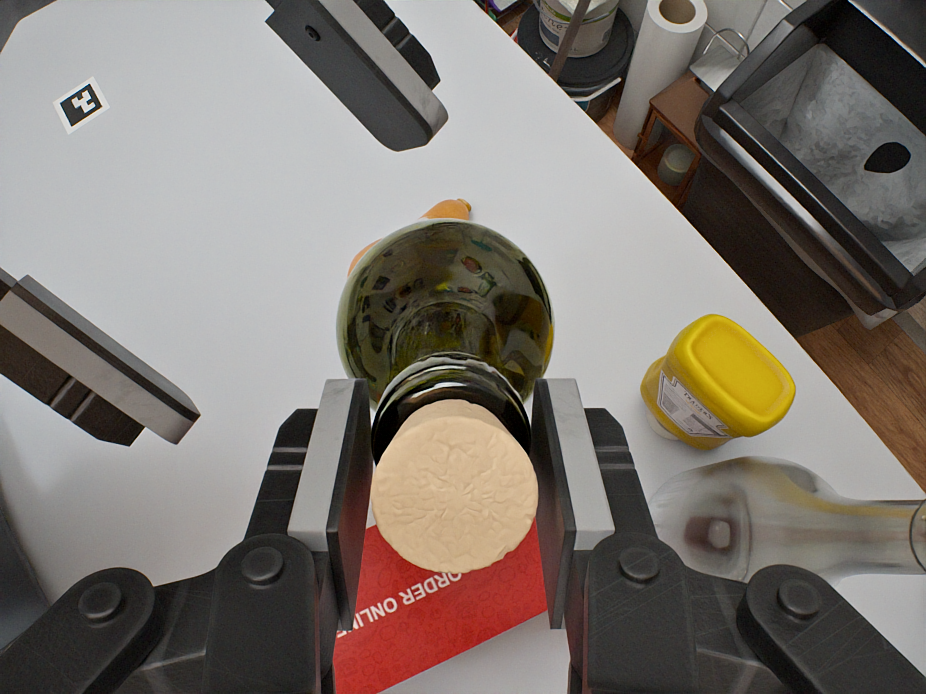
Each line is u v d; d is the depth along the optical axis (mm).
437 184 551
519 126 562
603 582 79
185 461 502
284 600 76
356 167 559
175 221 555
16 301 97
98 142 580
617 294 520
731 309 513
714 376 355
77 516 495
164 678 75
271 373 517
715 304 514
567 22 1169
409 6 600
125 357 114
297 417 113
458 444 96
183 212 557
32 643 70
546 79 573
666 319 513
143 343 528
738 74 823
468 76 577
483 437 96
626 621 74
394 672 262
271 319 528
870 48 848
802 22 780
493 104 568
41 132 587
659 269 523
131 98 591
